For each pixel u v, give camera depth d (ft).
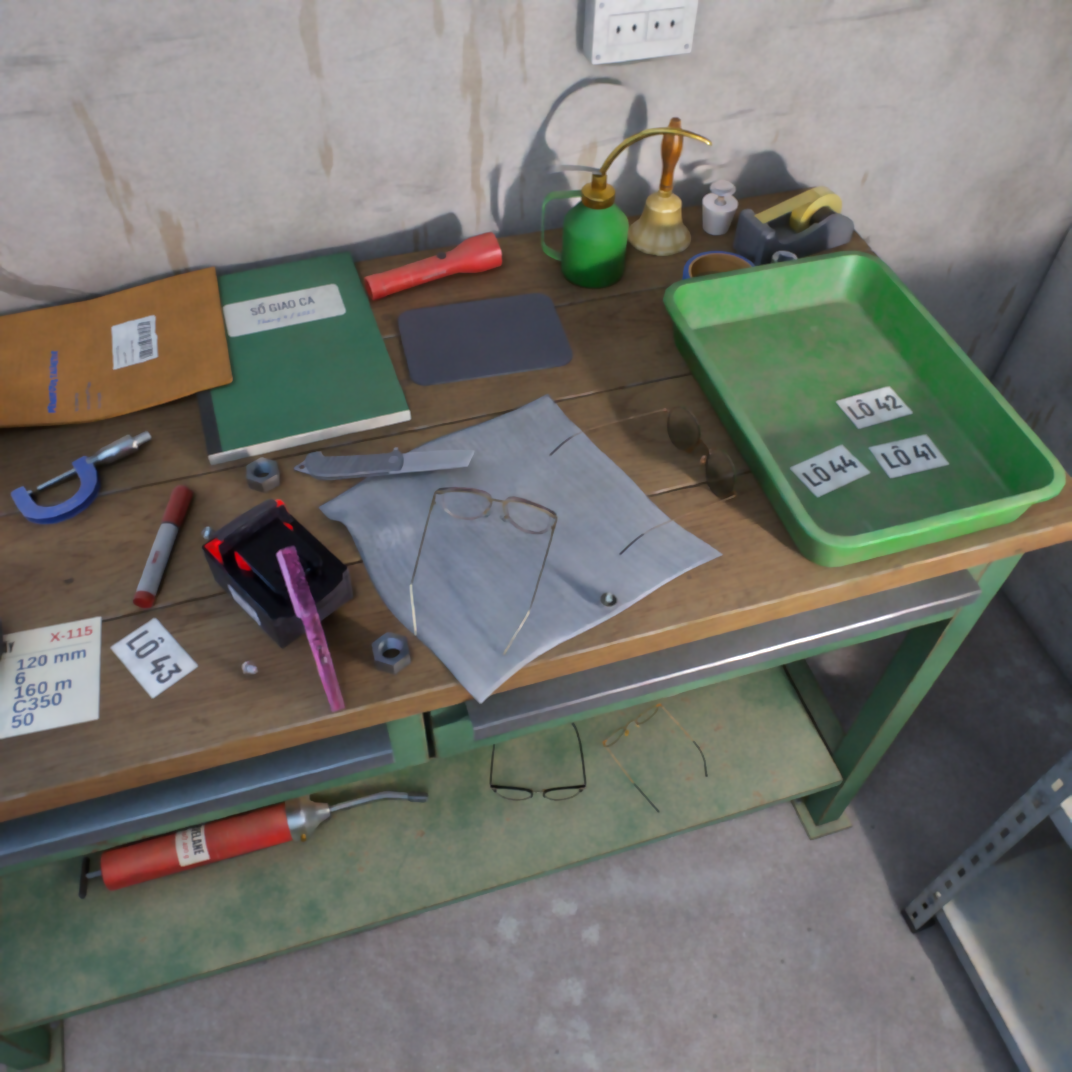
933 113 4.259
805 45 3.810
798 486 3.150
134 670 2.683
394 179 3.729
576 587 2.889
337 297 3.660
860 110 4.131
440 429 3.295
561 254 3.834
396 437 3.268
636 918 4.996
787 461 3.219
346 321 3.573
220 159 3.458
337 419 3.252
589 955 4.877
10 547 2.947
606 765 4.861
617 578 2.912
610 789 4.781
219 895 4.420
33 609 2.807
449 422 3.323
